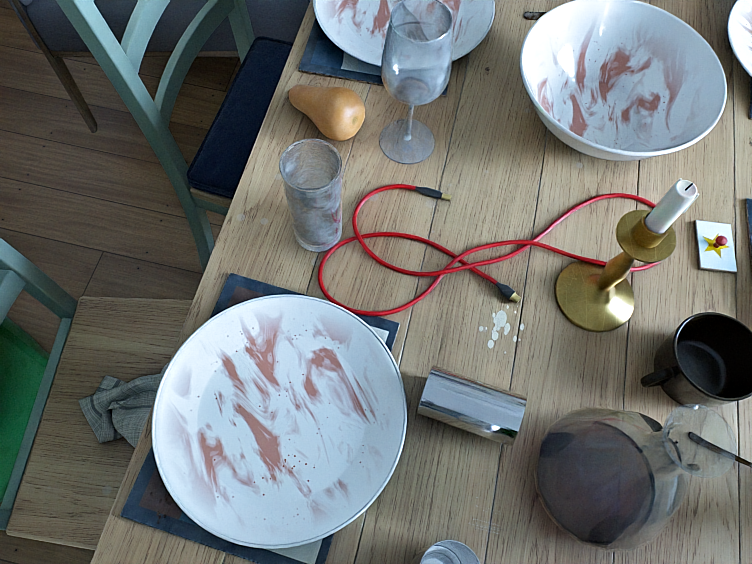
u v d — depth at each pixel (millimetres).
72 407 986
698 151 862
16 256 906
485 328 742
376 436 667
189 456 653
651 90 866
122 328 1043
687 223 813
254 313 716
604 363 729
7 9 1957
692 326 710
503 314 750
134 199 1681
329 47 915
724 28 963
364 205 809
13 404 1224
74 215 1655
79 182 1698
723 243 777
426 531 646
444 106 882
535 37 822
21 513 918
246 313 714
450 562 633
